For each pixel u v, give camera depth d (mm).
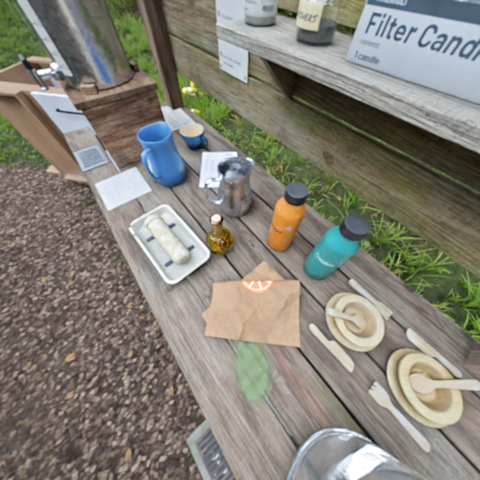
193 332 449
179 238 582
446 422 348
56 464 863
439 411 358
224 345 436
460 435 364
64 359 1071
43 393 993
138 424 937
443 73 211
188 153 809
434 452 351
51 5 441
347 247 370
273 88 531
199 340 441
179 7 650
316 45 305
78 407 967
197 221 632
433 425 362
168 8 699
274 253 564
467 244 362
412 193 390
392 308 486
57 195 1724
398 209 428
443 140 315
